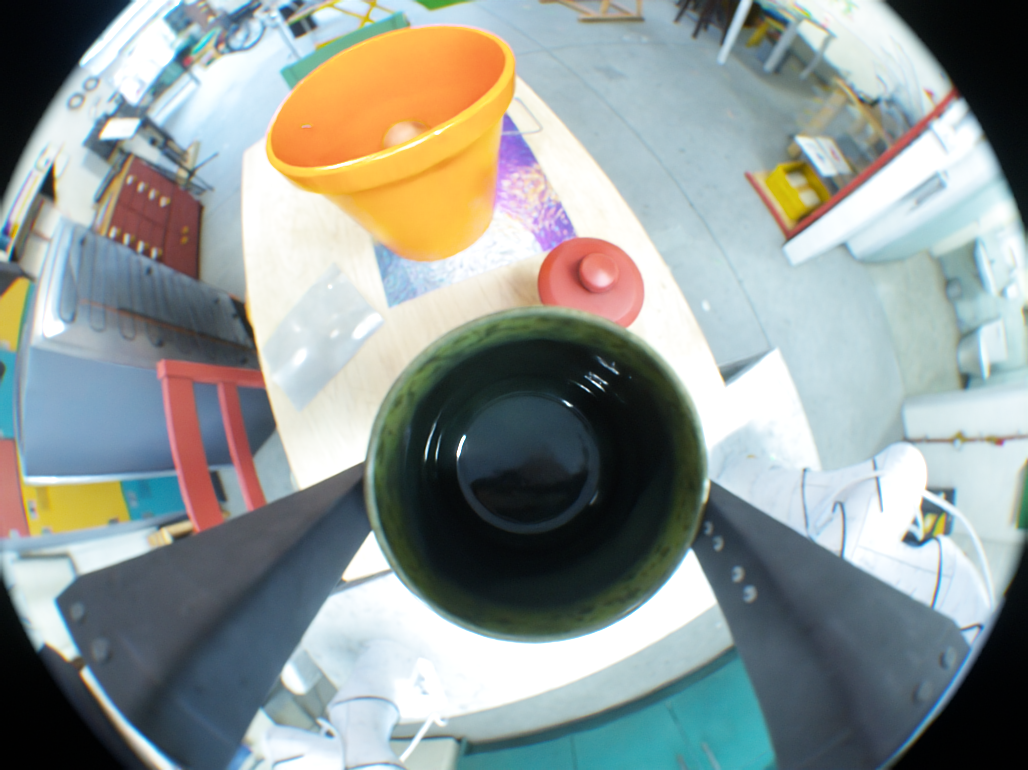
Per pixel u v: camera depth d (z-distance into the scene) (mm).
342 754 219
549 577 105
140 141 871
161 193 960
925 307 1107
